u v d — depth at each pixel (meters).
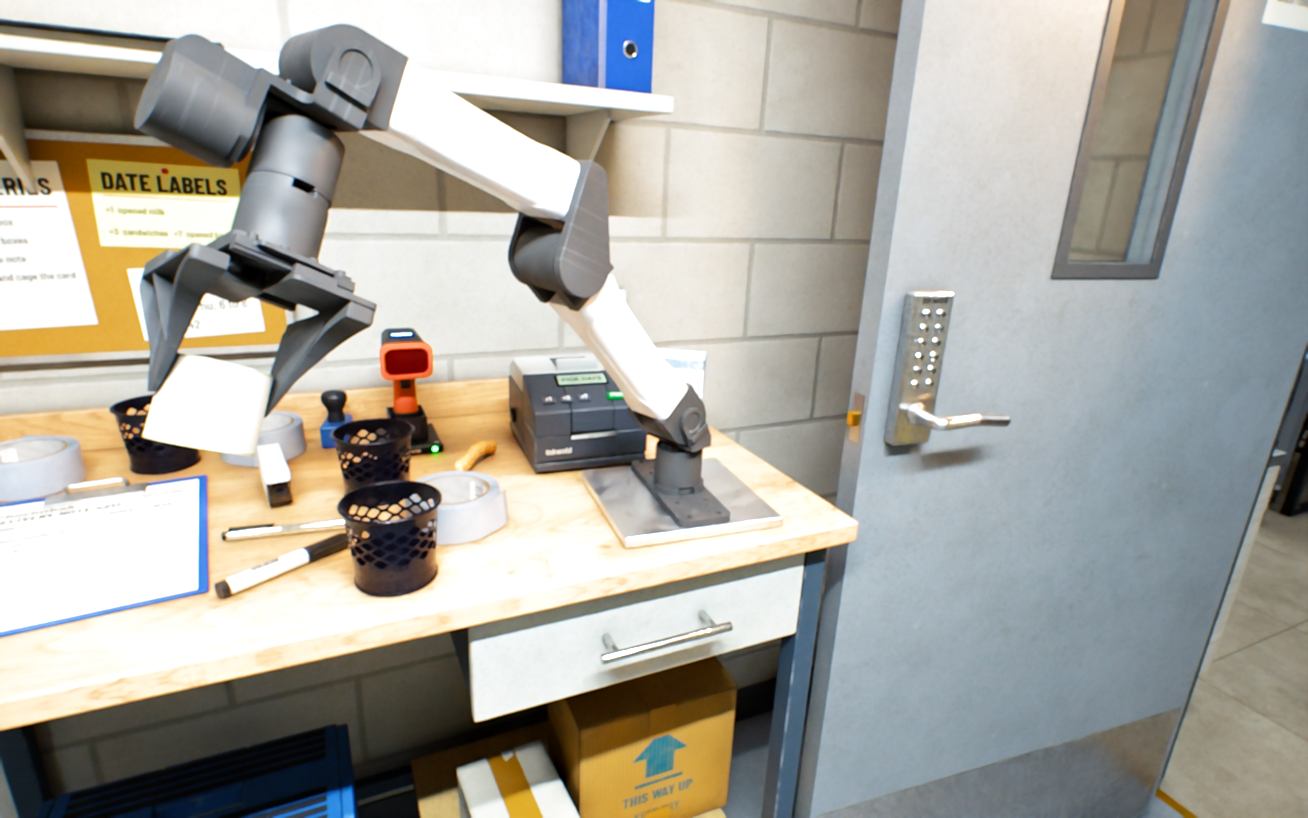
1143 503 1.244
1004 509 1.126
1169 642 1.413
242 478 0.954
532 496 0.944
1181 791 1.676
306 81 0.501
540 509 0.909
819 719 1.146
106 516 0.826
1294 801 1.664
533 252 0.691
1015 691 1.287
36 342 0.953
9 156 0.845
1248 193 1.094
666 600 0.852
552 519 0.884
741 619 0.917
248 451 0.507
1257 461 1.324
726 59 1.278
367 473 0.954
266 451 0.925
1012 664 1.259
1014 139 0.915
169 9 0.924
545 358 1.114
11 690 0.561
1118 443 1.171
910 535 1.072
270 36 0.979
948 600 1.147
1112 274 1.044
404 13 1.040
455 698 1.433
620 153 1.244
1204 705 1.970
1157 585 1.337
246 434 0.501
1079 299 1.041
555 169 0.651
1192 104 0.997
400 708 1.385
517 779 1.191
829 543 0.906
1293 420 2.986
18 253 0.917
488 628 0.755
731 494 0.948
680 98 1.262
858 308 1.589
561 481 0.995
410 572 0.708
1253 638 2.290
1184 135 1.010
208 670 0.612
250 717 1.258
